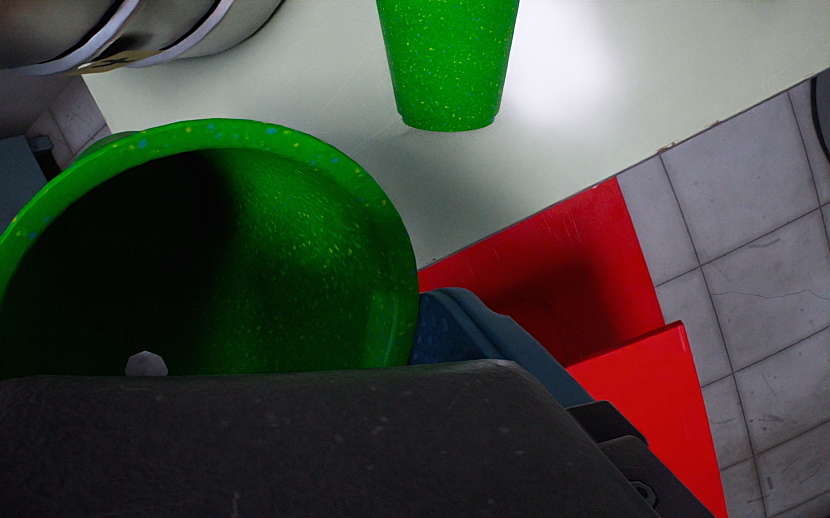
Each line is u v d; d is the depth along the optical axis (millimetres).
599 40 245
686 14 233
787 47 229
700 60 240
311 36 265
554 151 269
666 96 250
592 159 267
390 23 206
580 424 68
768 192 954
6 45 117
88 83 292
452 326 94
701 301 1057
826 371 1068
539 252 1059
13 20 108
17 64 138
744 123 917
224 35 235
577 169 270
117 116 297
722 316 1061
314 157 80
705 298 1053
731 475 1210
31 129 1152
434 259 300
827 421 1115
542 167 273
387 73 267
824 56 226
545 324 997
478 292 1110
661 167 975
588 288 1071
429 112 221
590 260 1049
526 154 271
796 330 1045
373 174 287
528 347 87
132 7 149
